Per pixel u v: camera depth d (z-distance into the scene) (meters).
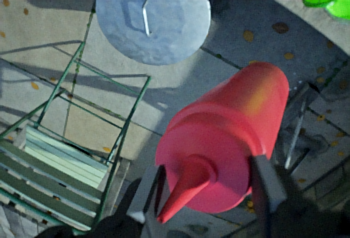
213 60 1.170
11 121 1.813
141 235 0.078
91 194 0.840
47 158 1.131
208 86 1.269
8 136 1.962
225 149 0.110
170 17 0.749
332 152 1.379
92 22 1.155
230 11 1.005
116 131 1.624
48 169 0.827
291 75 1.132
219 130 0.109
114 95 1.428
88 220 0.728
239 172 0.110
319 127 1.285
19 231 1.271
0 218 1.224
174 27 0.769
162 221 0.089
